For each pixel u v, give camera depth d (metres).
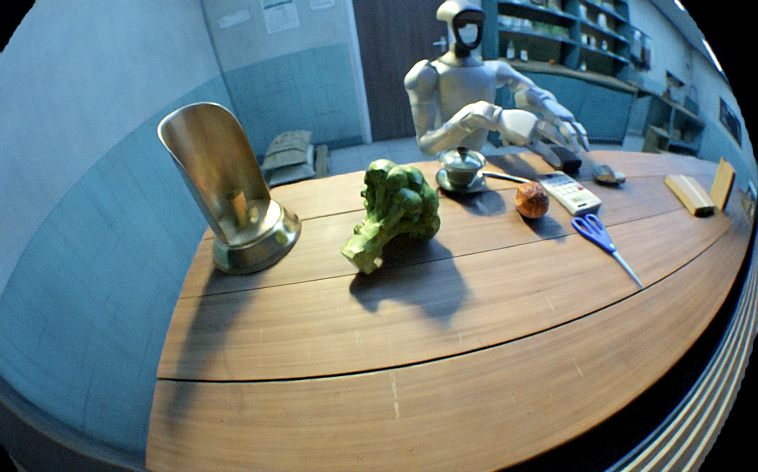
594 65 2.057
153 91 1.171
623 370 0.236
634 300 0.299
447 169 0.516
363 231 0.405
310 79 2.295
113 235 0.906
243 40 1.919
